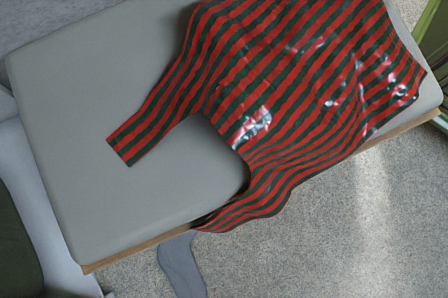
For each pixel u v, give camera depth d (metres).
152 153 0.570
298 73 0.528
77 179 0.560
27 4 0.640
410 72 0.563
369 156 1.052
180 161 0.569
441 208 1.035
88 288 0.875
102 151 0.568
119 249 0.556
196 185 0.564
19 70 0.584
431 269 1.006
